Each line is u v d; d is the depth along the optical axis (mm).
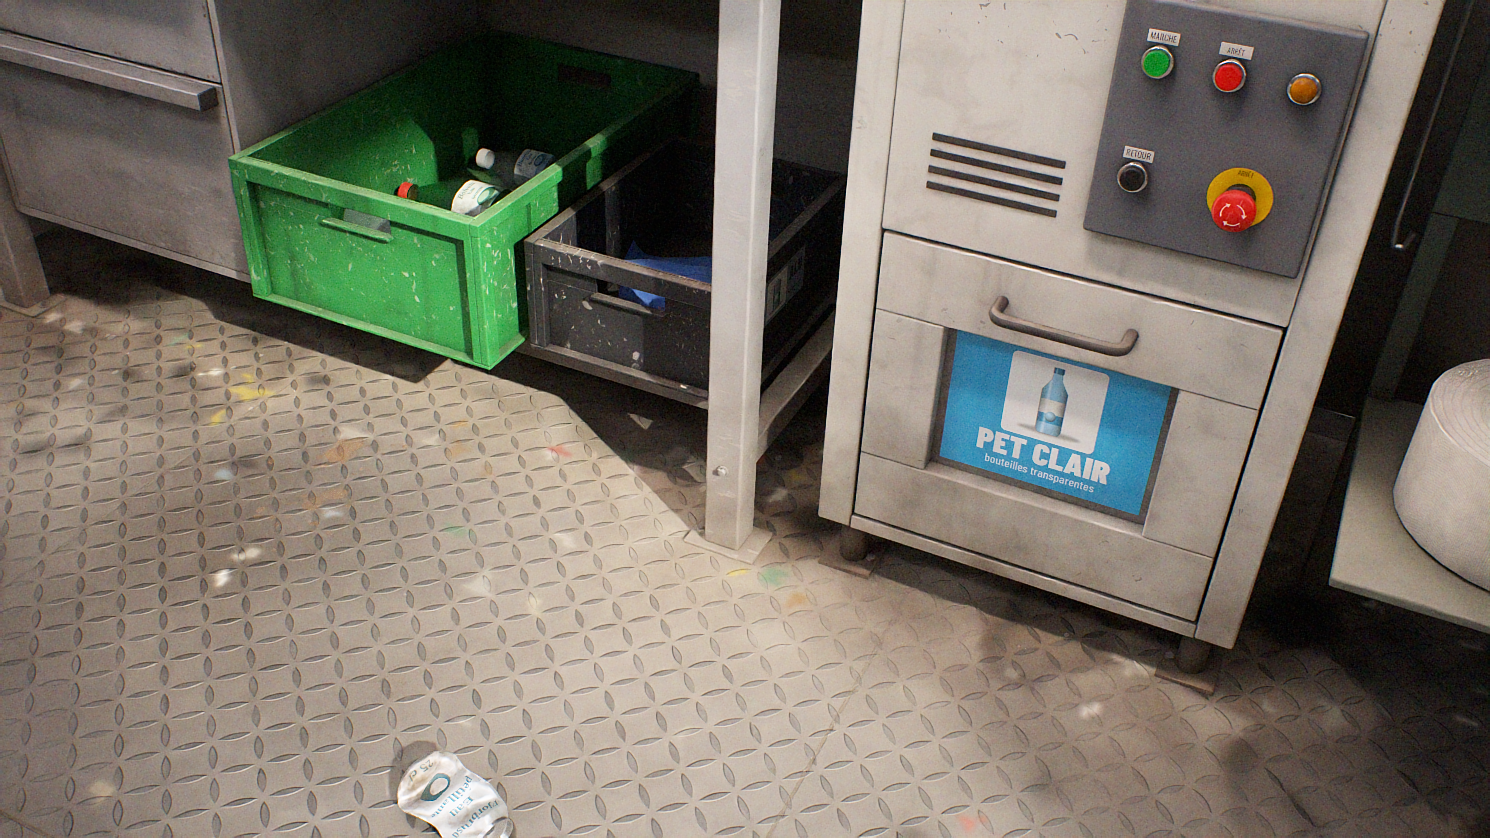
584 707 1588
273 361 2150
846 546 1798
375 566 1771
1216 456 1471
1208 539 1528
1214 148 1291
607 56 2198
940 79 1389
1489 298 1890
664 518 1874
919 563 1818
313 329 2232
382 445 1983
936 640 1701
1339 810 1507
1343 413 2067
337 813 1451
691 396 1876
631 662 1649
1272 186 1285
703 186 2088
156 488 1882
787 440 2033
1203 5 1233
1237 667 1683
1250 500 1480
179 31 1812
